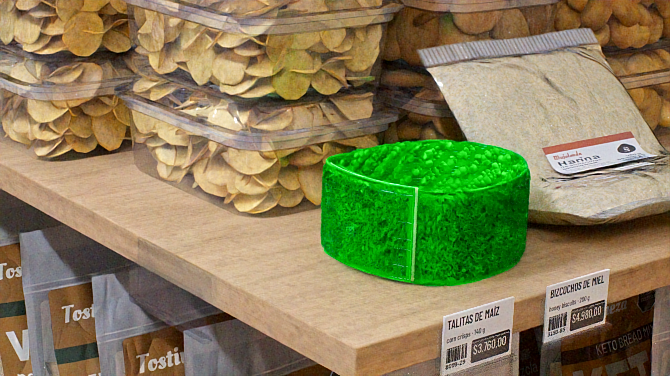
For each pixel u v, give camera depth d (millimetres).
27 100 906
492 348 673
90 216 800
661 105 1003
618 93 870
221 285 700
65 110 884
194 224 779
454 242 689
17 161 891
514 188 708
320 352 641
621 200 756
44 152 894
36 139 903
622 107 864
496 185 697
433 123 883
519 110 820
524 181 718
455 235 690
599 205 747
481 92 815
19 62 921
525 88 833
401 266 695
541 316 695
